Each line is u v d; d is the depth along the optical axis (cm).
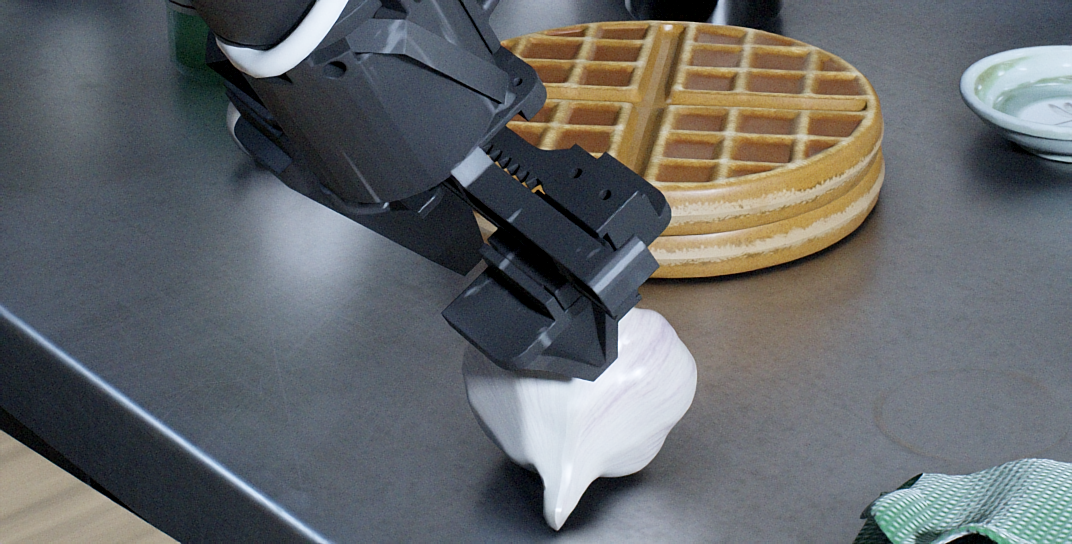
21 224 92.8
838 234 89.7
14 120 102.8
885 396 79.0
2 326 85.7
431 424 77.9
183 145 100.0
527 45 99.3
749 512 72.4
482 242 74.2
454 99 62.5
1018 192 94.1
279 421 78.2
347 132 61.6
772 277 87.6
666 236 86.8
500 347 62.3
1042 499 66.8
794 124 90.9
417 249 72.7
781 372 80.8
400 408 78.9
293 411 78.8
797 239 88.1
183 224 92.7
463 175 63.4
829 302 85.6
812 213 88.4
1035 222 91.5
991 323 83.7
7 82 107.0
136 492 80.2
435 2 61.4
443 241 73.2
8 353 85.9
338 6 57.7
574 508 72.9
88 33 112.7
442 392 79.9
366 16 59.4
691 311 85.2
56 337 83.8
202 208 94.1
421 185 63.3
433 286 87.4
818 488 73.6
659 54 99.0
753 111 92.1
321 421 78.2
